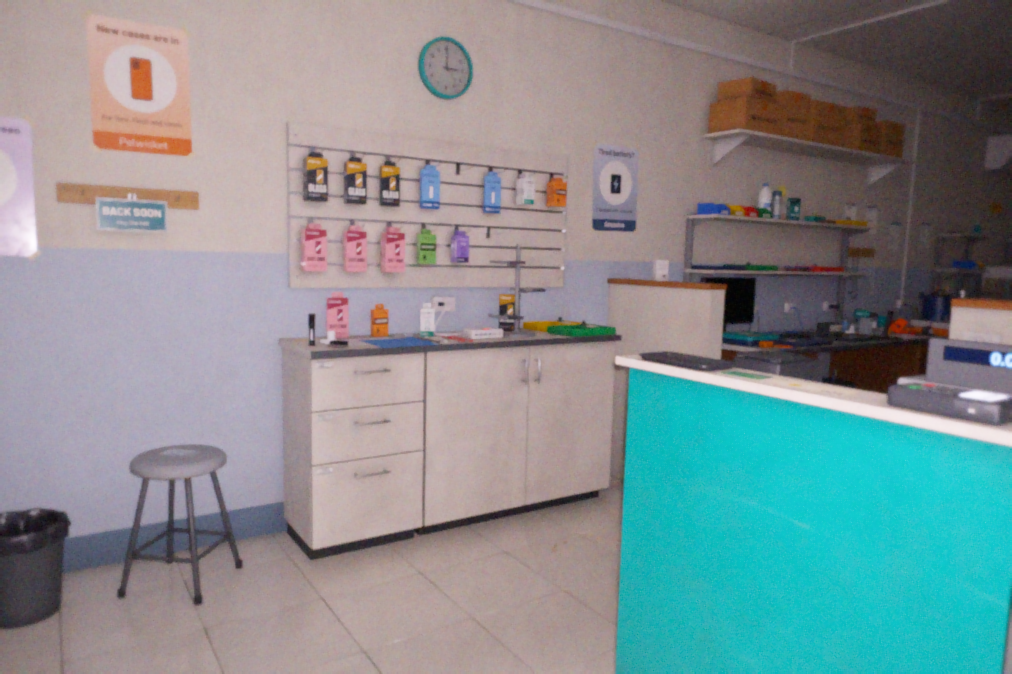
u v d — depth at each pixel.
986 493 1.019
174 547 2.912
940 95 5.826
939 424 1.026
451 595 2.604
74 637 2.263
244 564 2.816
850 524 1.196
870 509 1.165
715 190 4.462
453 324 3.522
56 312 2.591
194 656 2.172
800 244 5.012
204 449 2.667
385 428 2.918
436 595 2.600
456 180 3.418
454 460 3.122
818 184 5.048
